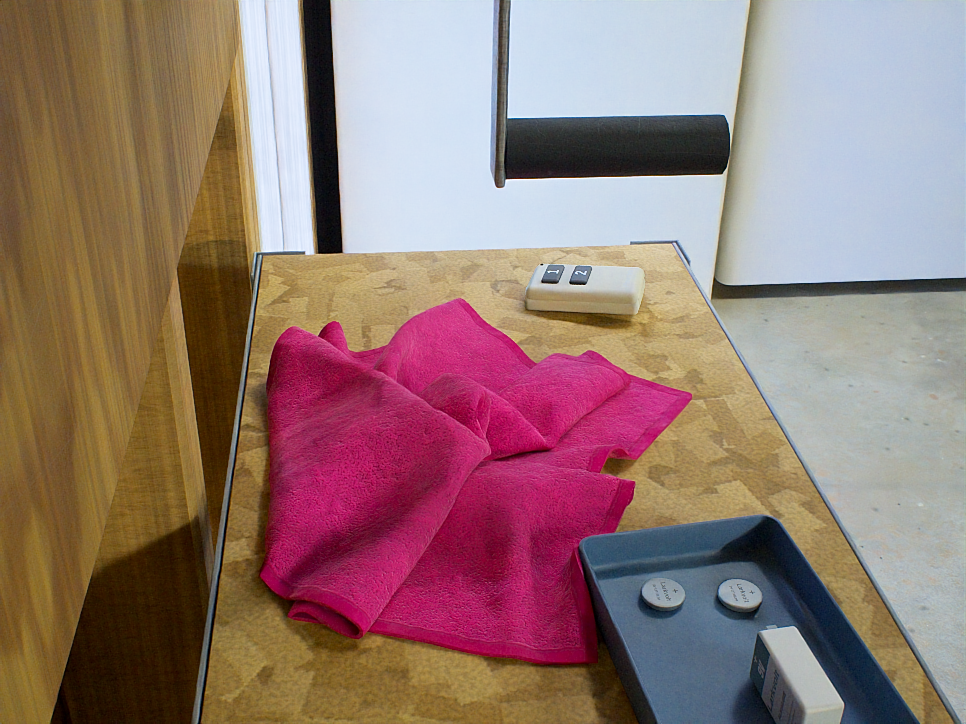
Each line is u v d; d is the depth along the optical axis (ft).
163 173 1.489
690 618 1.692
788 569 1.764
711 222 7.536
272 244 6.738
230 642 1.642
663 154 1.700
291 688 1.569
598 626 1.661
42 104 0.929
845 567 1.807
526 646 1.629
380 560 1.703
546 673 1.602
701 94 7.080
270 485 1.916
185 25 1.735
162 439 1.841
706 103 7.113
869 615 1.714
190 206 1.713
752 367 7.489
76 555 0.979
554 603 1.706
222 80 2.188
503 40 1.593
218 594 1.728
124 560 1.956
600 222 7.448
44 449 0.896
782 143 7.686
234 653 1.624
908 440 6.790
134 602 2.005
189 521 1.929
